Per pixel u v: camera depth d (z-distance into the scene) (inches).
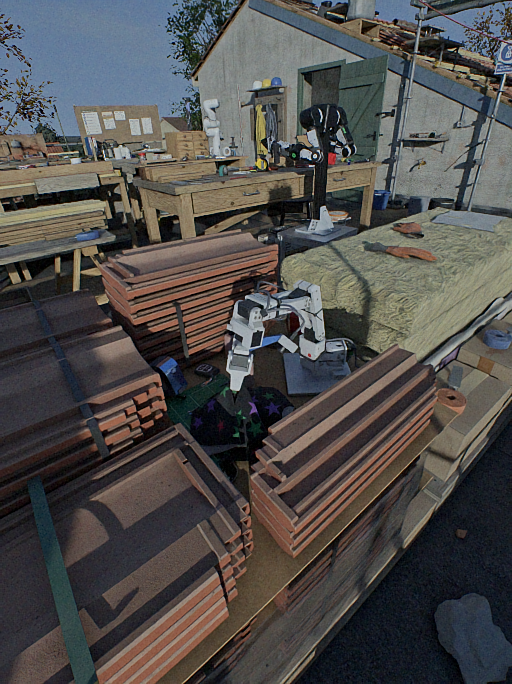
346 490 19.91
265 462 19.57
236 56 269.34
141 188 95.54
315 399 23.78
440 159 180.19
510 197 161.60
